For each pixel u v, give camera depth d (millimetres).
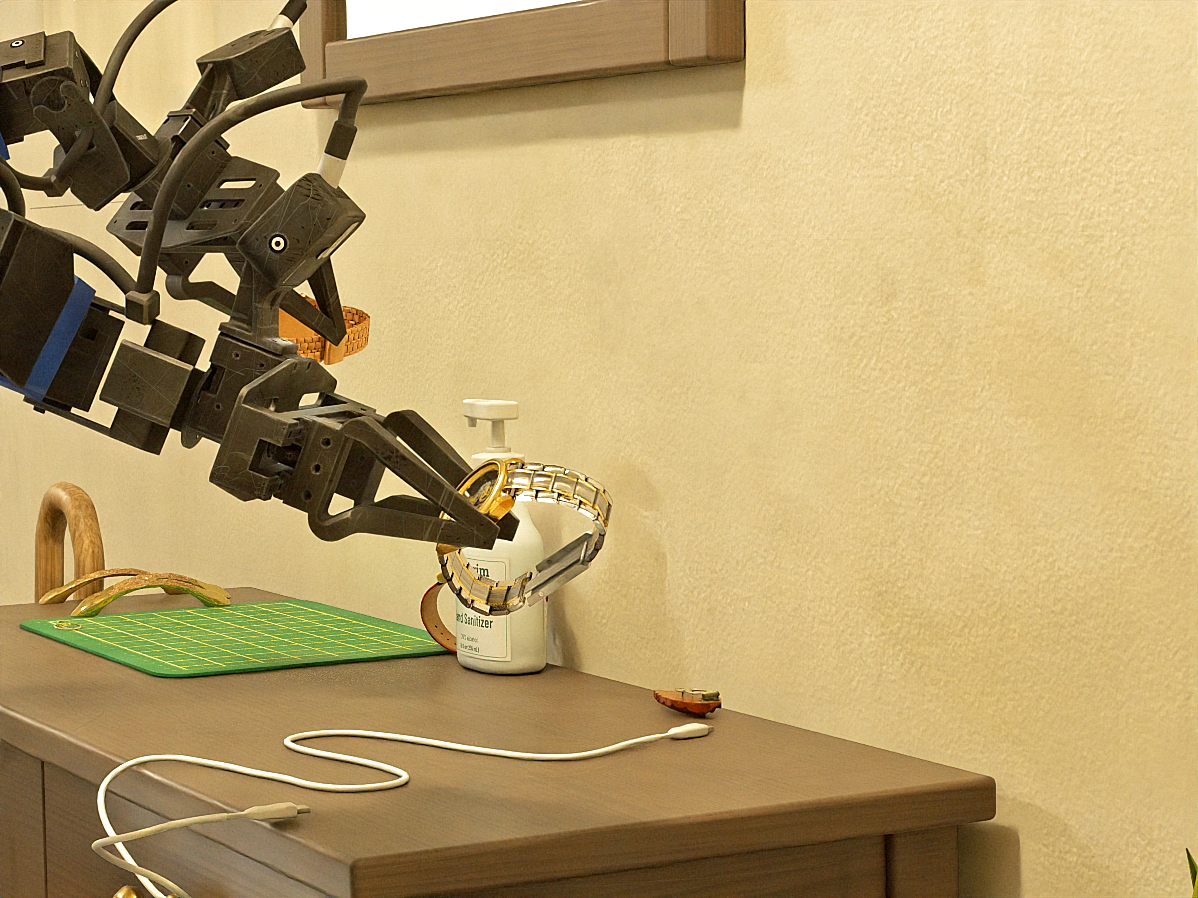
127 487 2461
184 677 1730
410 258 1949
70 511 2137
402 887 1221
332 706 1614
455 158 1882
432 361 1927
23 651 1851
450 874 1233
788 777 1382
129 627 1942
